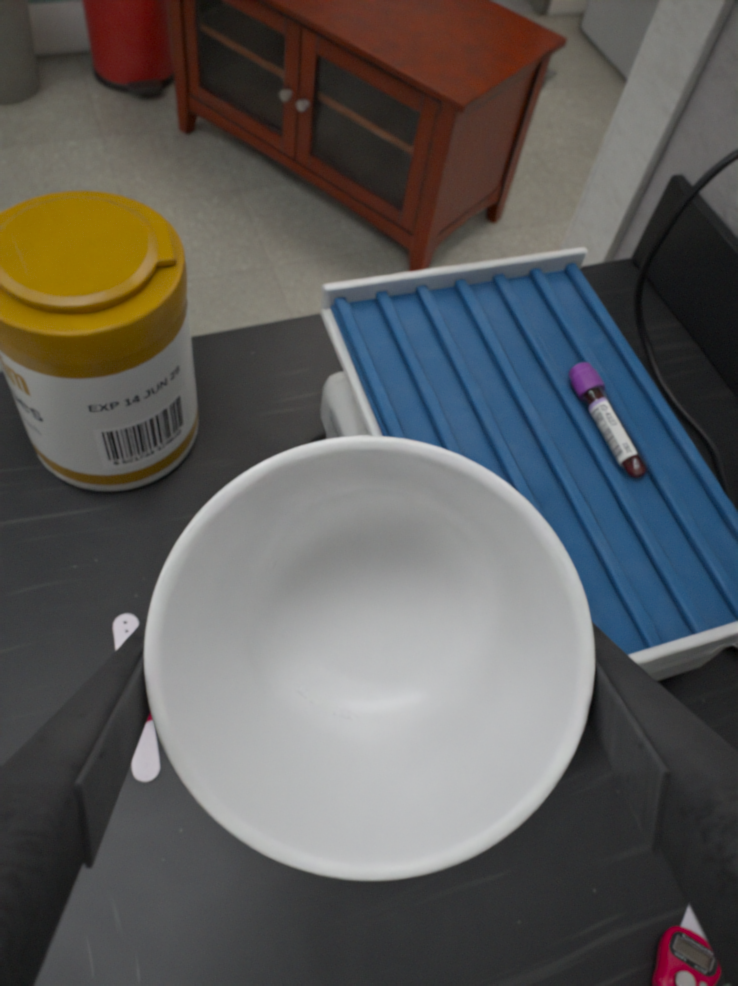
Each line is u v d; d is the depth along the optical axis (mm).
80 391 454
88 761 122
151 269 438
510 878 442
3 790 114
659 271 715
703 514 452
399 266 2048
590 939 430
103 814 127
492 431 460
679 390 661
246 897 422
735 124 616
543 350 500
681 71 638
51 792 114
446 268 520
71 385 449
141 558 523
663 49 651
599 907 439
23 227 442
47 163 2112
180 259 454
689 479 465
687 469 469
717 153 639
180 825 438
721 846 104
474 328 512
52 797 113
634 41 2586
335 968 409
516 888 440
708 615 417
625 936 433
